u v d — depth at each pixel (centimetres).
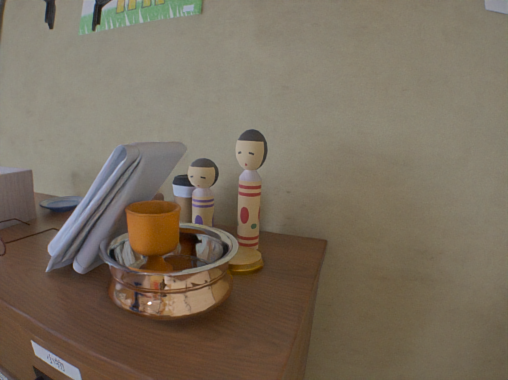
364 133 52.7
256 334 28.8
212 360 24.7
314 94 54.2
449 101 46.8
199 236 40.2
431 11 44.6
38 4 72.7
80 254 35.3
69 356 25.0
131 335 26.8
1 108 85.5
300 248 52.7
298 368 46.2
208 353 25.6
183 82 61.9
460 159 48.0
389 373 59.0
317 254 50.2
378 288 56.8
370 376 60.5
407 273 54.4
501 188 46.2
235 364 24.4
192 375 22.6
